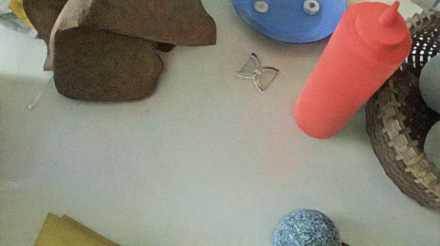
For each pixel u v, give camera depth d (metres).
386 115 0.322
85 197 0.359
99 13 0.339
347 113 0.326
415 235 0.360
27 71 0.404
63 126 0.383
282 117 0.399
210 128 0.390
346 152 0.388
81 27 0.358
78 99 0.391
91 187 0.363
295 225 0.338
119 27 0.353
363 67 0.255
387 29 0.242
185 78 0.409
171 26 0.385
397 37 0.240
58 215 0.351
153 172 0.372
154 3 0.376
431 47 0.417
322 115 0.341
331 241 0.335
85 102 0.394
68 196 0.358
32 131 0.379
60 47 0.355
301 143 0.390
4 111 0.386
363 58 0.247
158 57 0.404
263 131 0.392
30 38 0.419
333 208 0.367
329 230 0.339
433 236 0.360
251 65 0.419
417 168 0.304
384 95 0.324
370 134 0.374
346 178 0.379
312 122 0.363
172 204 0.362
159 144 0.382
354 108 0.317
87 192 0.361
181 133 0.387
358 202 0.370
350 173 0.381
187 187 0.368
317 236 0.334
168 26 0.383
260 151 0.384
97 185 0.364
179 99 0.400
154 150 0.379
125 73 0.380
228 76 0.412
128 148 0.379
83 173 0.367
